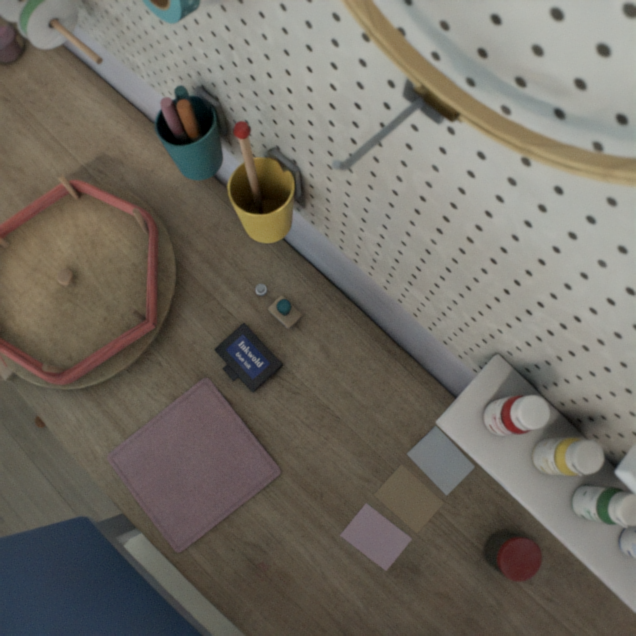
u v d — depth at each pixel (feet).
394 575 2.821
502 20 0.740
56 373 2.785
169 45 1.844
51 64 3.484
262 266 3.169
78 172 3.295
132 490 2.887
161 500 2.879
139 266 3.017
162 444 2.942
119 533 3.224
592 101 0.734
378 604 2.787
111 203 3.021
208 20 1.460
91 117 3.382
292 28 1.191
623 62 0.635
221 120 2.041
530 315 1.434
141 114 3.383
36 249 3.037
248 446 2.946
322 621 2.766
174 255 3.180
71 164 3.308
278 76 1.445
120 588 2.521
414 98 1.063
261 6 1.202
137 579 2.764
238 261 3.174
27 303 2.969
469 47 0.841
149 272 2.899
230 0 1.278
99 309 2.964
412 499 2.903
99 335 2.934
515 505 2.900
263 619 2.765
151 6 1.270
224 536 2.857
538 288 1.294
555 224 1.048
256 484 2.904
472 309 1.711
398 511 2.890
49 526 2.454
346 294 3.141
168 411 2.980
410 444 2.969
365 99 1.222
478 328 1.792
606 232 0.940
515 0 0.690
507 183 1.070
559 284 1.205
